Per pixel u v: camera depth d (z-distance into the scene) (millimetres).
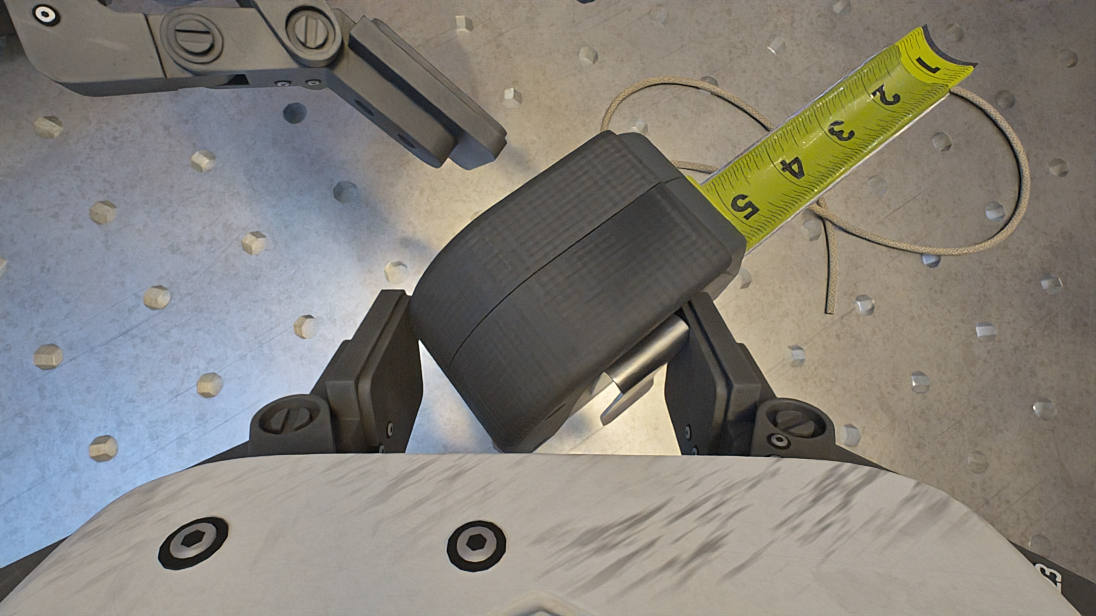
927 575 52
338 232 294
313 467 62
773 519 56
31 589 51
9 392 267
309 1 113
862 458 93
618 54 328
